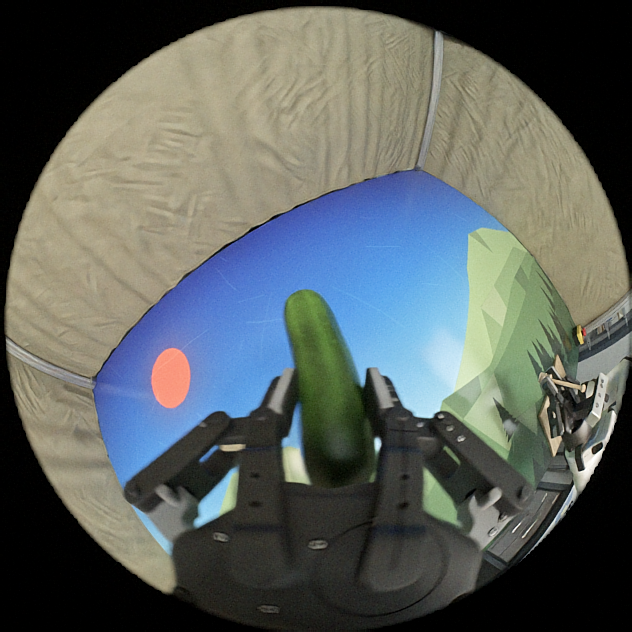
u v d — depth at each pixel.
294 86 0.203
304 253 0.467
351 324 0.382
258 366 0.358
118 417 0.301
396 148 0.546
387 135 0.469
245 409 0.324
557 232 0.260
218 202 0.386
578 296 0.245
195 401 0.331
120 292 0.330
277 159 0.381
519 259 0.441
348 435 0.081
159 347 0.388
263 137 0.307
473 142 0.365
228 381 0.348
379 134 0.453
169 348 0.385
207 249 0.473
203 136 0.221
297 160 0.419
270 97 0.212
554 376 0.126
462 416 0.282
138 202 0.229
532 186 0.263
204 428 0.057
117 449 0.254
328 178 0.539
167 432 0.299
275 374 0.350
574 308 0.283
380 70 0.183
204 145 0.241
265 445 0.053
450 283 0.408
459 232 0.488
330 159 0.475
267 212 0.518
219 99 0.159
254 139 0.304
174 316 0.422
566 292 0.321
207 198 0.358
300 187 0.509
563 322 0.312
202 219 0.396
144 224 0.282
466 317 0.368
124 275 0.308
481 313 0.368
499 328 0.347
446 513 0.188
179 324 0.410
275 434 0.059
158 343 0.393
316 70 0.169
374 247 0.463
